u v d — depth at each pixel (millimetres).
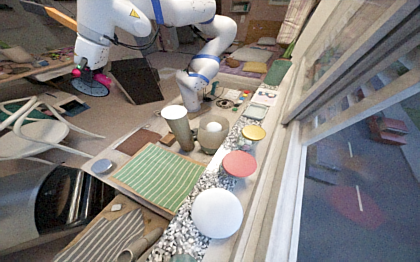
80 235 623
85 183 820
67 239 916
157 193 420
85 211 719
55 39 2615
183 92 692
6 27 2091
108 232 618
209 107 866
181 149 654
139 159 506
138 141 668
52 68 1418
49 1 1878
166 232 248
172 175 461
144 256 336
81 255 564
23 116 774
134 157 512
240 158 260
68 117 1810
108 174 566
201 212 196
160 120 803
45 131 1080
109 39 349
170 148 659
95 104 2018
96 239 600
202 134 445
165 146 667
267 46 2375
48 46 2493
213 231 181
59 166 768
